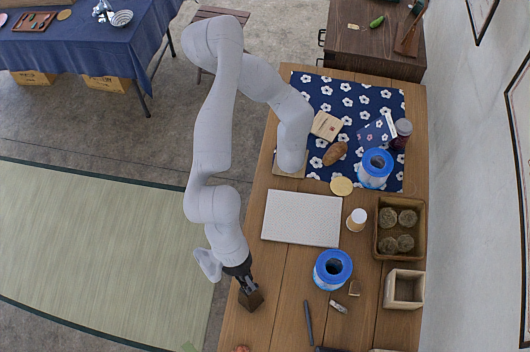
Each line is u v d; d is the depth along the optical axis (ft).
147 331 5.932
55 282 6.248
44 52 6.156
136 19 6.037
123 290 6.246
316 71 5.282
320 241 4.152
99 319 5.984
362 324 3.766
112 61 6.174
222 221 2.386
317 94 5.095
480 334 3.131
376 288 3.941
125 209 6.947
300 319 3.804
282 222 4.254
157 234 6.734
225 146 2.425
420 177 4.541
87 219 6.840
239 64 2.530
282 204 4.351
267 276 4.017
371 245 4.164
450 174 4.951
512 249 2.889
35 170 7.314
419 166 4.609
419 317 3.776
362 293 3.920
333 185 4.465
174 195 7.085
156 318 6.043
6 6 6.442
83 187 7.144
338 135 4.806
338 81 5.198
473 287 3.538
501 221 3.247
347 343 3.677
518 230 2.862
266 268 4.057
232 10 7.494
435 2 6.230
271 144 4.749
